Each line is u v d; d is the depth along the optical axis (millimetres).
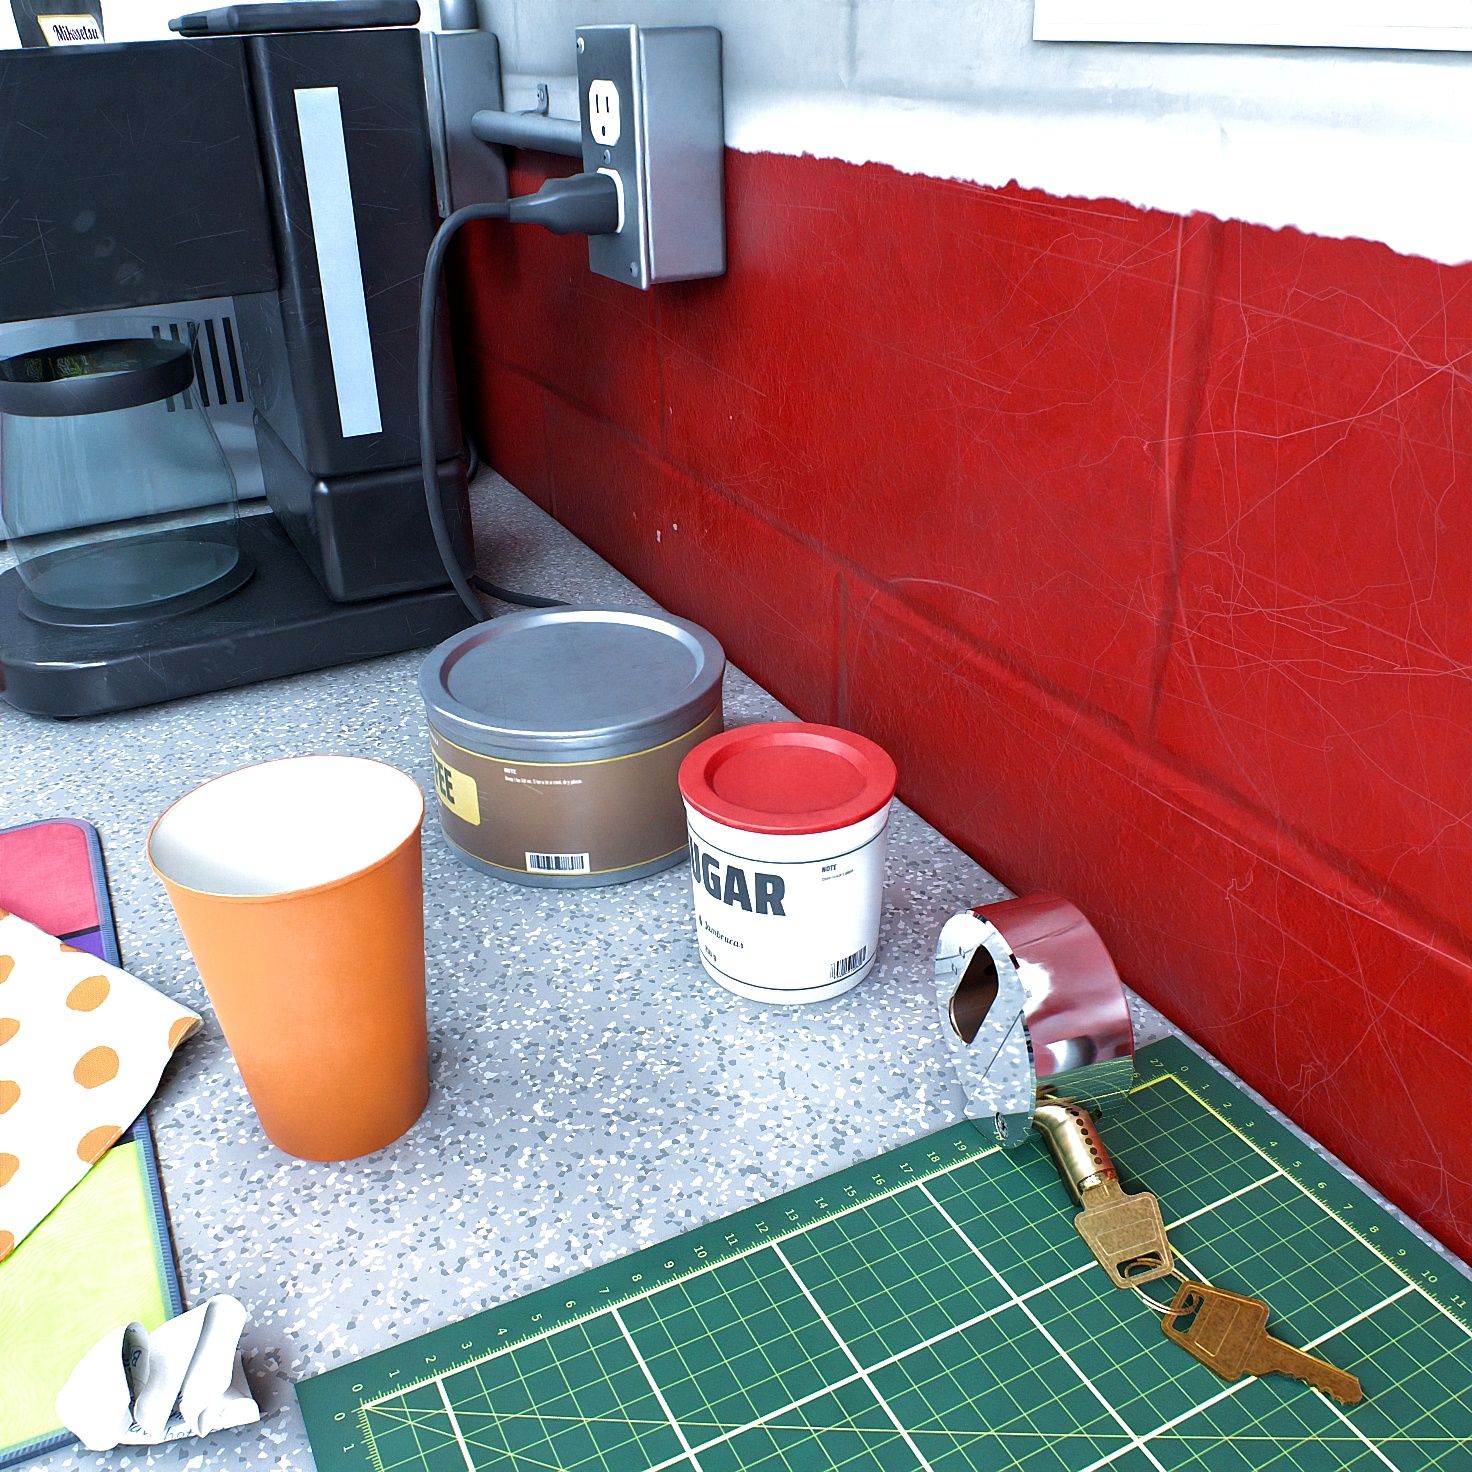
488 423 1086
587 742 533
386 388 701
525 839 555
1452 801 359
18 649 704
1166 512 431
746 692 723
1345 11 327
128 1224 405
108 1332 370
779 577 687
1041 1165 420
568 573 882
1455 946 368
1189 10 370
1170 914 474
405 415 711
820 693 676
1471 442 330
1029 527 496
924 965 514
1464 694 348
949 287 506
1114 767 484
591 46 630
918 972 510
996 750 549
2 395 686
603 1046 477
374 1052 414
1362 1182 412
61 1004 482
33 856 590
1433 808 365
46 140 588
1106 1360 357
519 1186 420
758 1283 383
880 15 504
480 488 1047
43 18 1053
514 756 538
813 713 688
